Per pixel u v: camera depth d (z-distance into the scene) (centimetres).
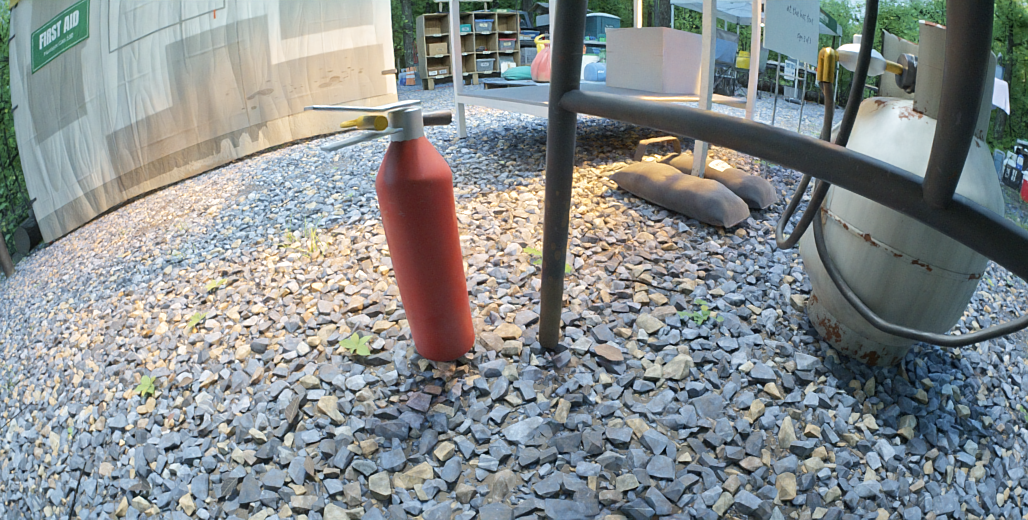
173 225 93.4
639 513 26.8
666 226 78.7
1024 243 5.8
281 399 37.2
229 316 51.1
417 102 32.3
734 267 62.3
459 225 80.1
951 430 24.4
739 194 83.5
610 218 83.1
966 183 20.9
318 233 80.3
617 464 32.3
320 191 106.7
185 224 91.4
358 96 207.7
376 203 96.2
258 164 162.2
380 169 33.8
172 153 146.6
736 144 17.9
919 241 26.1
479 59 542.5
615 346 46.9
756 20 125.1
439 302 39.7
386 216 34.8
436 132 183.7
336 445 32.9
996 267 56.7
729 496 27.1
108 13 74.6
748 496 26.6
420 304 39.4
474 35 516.2
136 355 37.5
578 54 27.4
